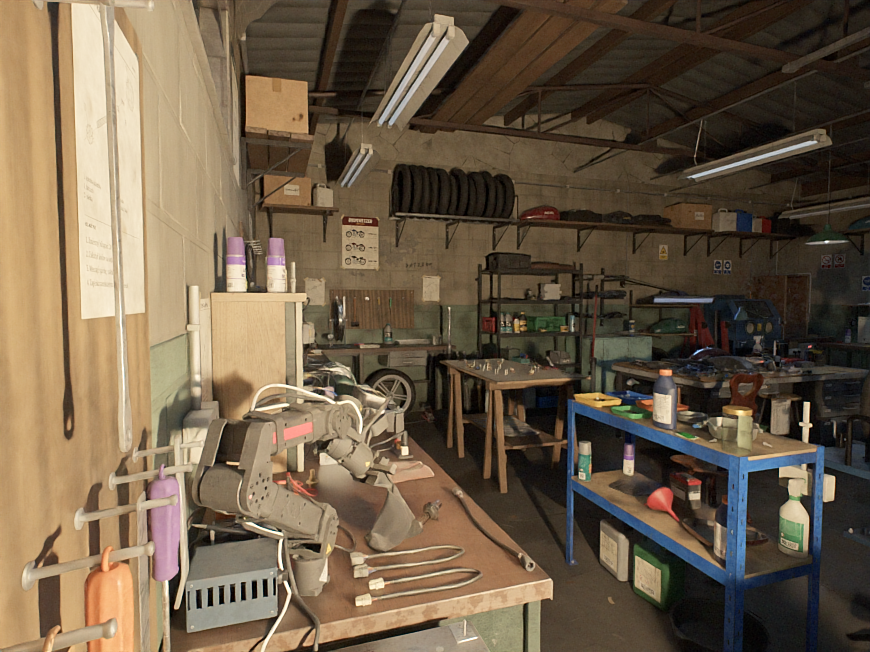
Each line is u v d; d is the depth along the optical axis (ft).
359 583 2.926
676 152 18.359
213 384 4.532
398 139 19.351
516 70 12.035
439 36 7.555
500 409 11.788
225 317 4.539
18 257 1.003
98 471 1.441
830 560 8.600
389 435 6.105
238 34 9.180
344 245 18.810
